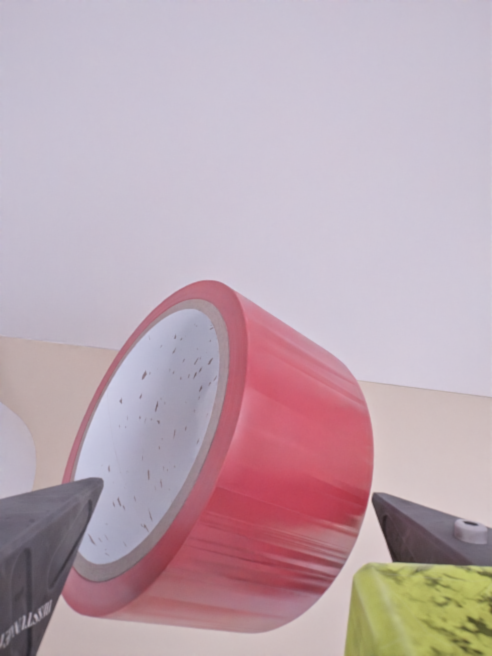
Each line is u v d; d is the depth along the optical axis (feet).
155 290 1.080
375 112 0.624
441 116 0.612
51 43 0.623
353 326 1.060
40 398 1.298
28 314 1.294
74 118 0.718
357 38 0.551
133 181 0.806
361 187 0.731
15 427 1.133
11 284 1.173
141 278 1.049
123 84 0.655
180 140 0.717
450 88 0.580
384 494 0.390
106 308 1.190
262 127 0.673
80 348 1.394
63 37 0.613
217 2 0.545
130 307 1.164
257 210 0.812
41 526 0.260
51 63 0.647
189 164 0.753
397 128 0.637
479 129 0.618
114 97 0.675
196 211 0.840
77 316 1.253
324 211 0.786
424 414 1.205
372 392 1.251
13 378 1.343
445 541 0.269
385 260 0.860
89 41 0.611
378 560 1.006
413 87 0.587
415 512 0.334
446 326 0.997
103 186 0.829
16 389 1.320
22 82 0.680
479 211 0.729
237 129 0.683
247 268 0.952
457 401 1.222
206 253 0.935
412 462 1.131
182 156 0.742
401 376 1.215
